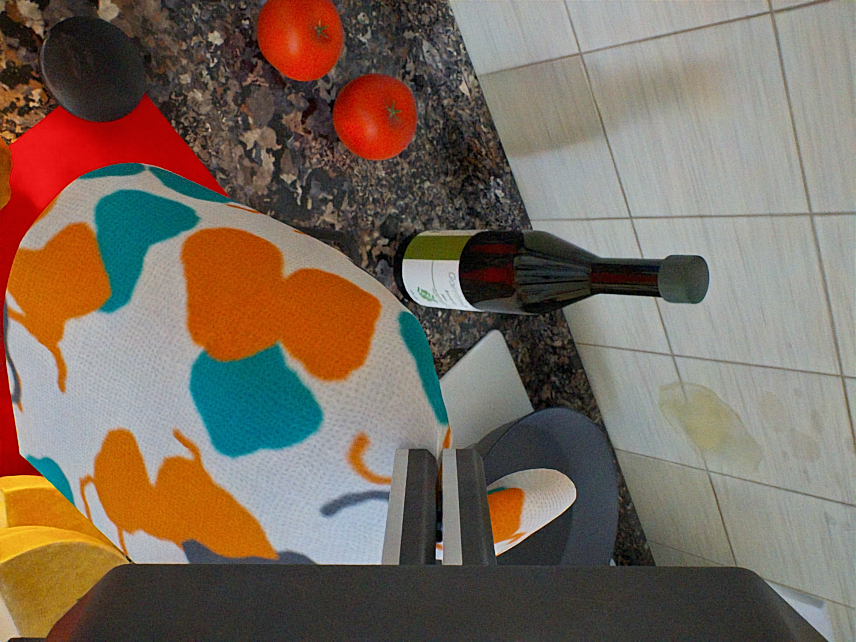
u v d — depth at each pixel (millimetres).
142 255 227
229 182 576
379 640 96
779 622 98
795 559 779
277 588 105
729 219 603
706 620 98
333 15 565
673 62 558
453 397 740
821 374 630
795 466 706
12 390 264
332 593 104
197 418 208
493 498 186
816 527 733
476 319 764
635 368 774
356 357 192
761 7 496
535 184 720
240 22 573
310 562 208
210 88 561
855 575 736
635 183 643
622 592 103
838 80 491
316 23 559
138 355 219
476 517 141
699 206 614
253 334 205
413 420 178
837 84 492
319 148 627
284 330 204
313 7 551
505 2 625
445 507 145
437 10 653
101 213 238
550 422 745
